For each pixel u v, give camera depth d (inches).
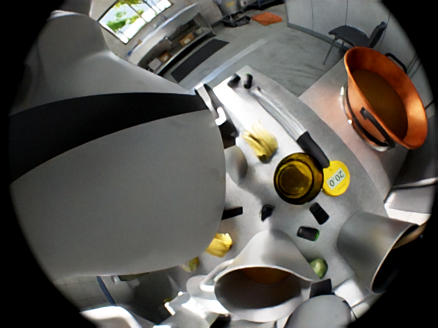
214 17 82.30
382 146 8.24
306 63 44.70
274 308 2.81
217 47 74.08
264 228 8.90
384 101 7.12
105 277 9.44
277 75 49.48
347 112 11.82
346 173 6.44
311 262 5.75
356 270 2.21
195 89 12.64
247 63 58.46
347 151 7.52
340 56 36.88
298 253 5.05
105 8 27.41
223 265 7.02
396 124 5.84
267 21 60.30
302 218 7.91
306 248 6.88
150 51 83.31
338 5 15.54
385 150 7.96
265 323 3.75
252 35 64.91
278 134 10.57
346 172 6.46
